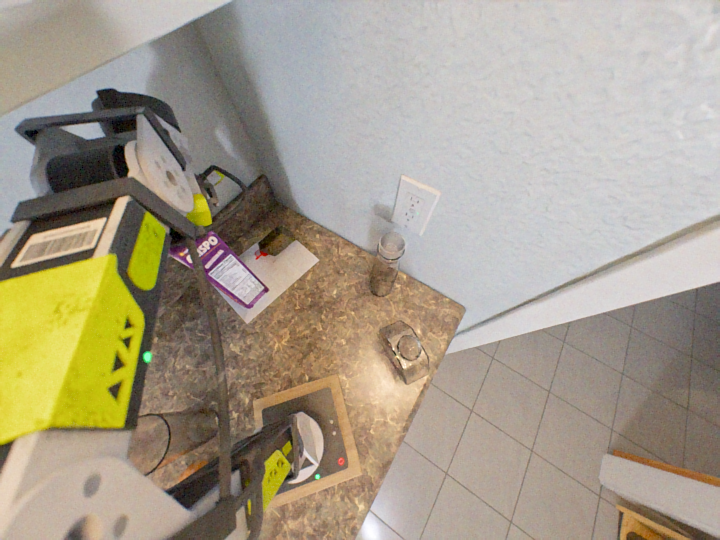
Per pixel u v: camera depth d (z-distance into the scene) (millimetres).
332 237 649
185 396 490
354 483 433
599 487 1149
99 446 86
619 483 1077
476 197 322
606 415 1272
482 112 242
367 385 499
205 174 300
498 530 1084
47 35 98
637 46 161
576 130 212
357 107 317
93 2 103
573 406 1291
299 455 302
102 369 90
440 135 284
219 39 358
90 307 95
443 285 552
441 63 229
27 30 94
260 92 397
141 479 93
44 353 85
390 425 470
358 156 385
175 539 95
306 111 373
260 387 497
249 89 406
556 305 377
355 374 508
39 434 72
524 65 199
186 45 362
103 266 107
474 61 214
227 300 575
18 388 78
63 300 97
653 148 194
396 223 468
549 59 188
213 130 460
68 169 152
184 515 107
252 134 509
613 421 1262
